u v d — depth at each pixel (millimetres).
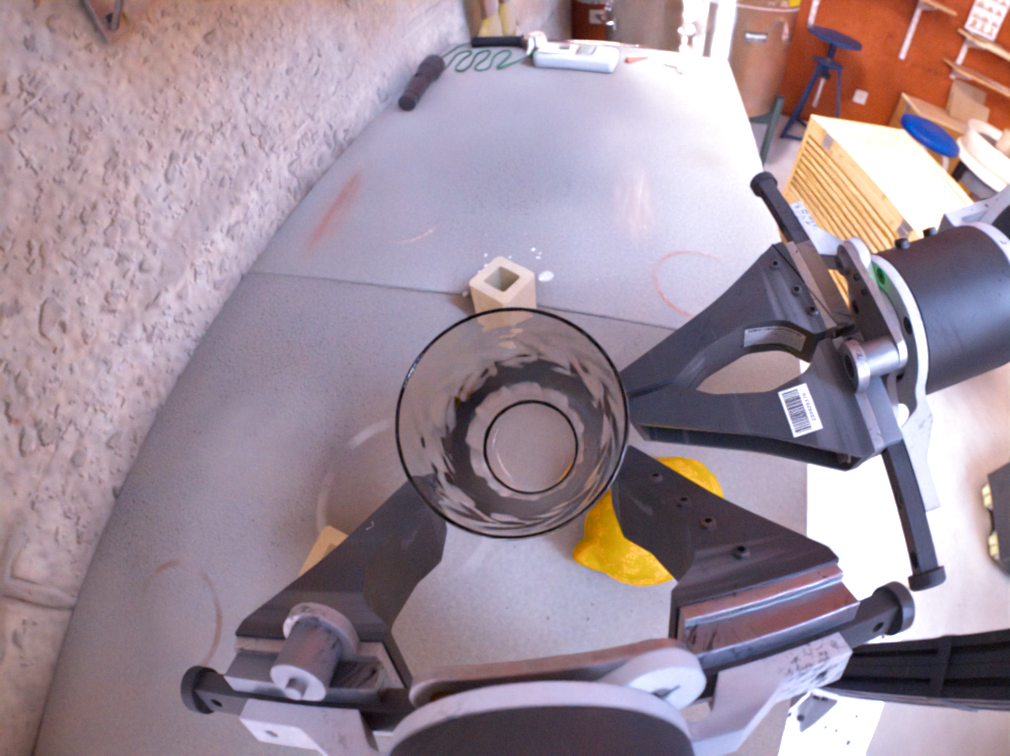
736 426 134
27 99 182
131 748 215
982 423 1053
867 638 71
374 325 410
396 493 152
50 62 186
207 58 331
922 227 763
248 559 303
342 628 83
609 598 269
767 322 142
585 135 554
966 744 572
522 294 352
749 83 1375
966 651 217
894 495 110
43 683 231
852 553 953
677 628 86
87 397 303
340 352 397
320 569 114
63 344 273
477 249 448
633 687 59
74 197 252
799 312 136
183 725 231
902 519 105
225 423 370
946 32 1236
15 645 212
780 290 142
